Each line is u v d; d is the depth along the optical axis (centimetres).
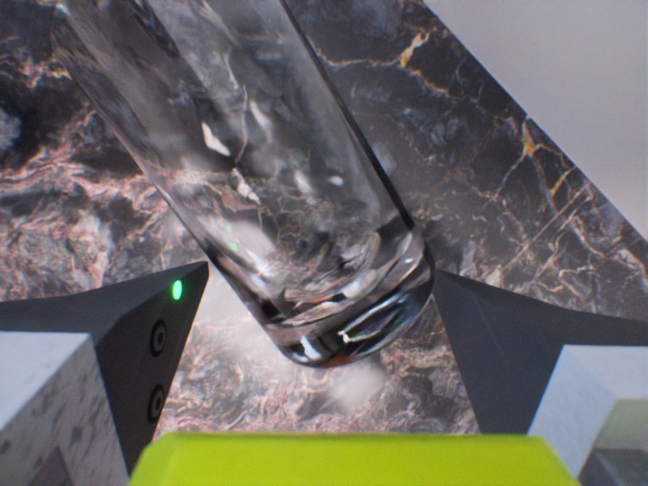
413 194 14.8
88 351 5.3
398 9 13.2
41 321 6.0
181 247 15.1
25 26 12.9
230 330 16.1
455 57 13.6
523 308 7.7
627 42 8.5
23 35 13.0
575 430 5.4
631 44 8.5
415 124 14.2
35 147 13.9
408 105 14.0
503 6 10.4
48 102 13.6
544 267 15.8
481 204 15.0
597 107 11.0
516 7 10.1
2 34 13.0
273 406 17.1
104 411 5.8
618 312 16.5
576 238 15.5
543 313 7.4
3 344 5.0
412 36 13.4
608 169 13.3
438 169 14.6
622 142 11.5
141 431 7.2
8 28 12.9
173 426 17.2
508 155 14.6
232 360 16.4
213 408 17.0
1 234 14.7
